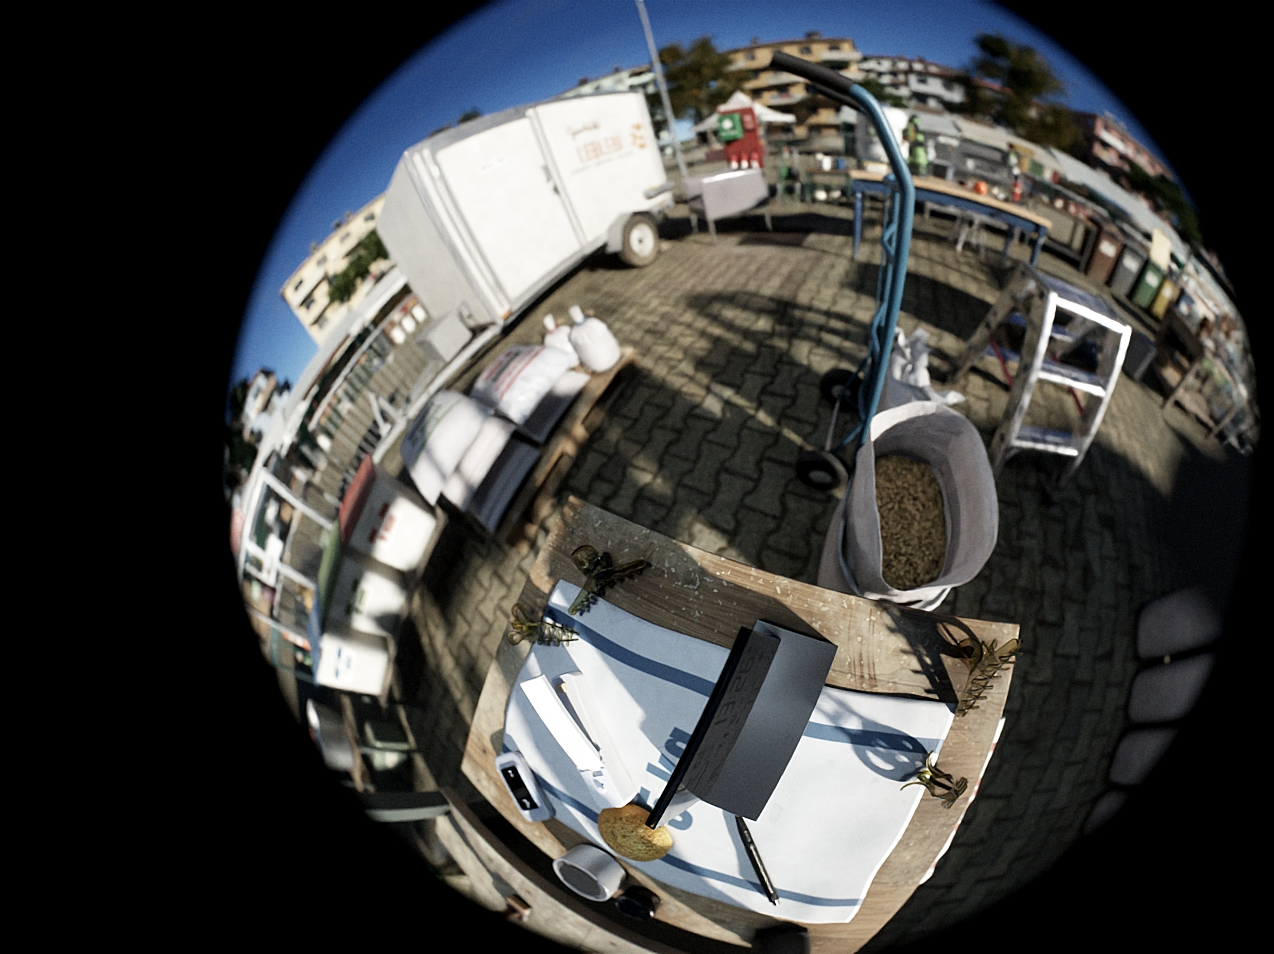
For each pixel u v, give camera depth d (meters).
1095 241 1.612
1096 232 1.518
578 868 0.078
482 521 1.018
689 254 2.706
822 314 1.765
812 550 1.030
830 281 2.000
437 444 0.786
